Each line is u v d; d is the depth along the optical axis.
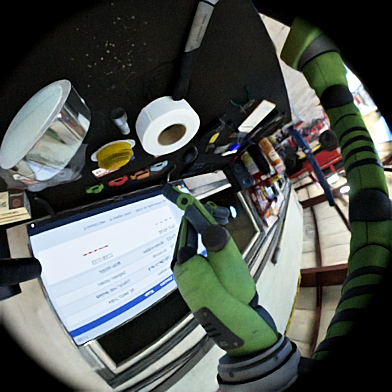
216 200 2.917
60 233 0.315
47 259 0.261
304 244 4.079
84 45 0.080
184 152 0.531
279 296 1.418
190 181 1.350
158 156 0.464
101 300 0.300
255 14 0.085
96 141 0.255
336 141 3.211
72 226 0.346
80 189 0.383
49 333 0.300
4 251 0.175
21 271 0.065
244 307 0.062
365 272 0.053
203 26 0.101
